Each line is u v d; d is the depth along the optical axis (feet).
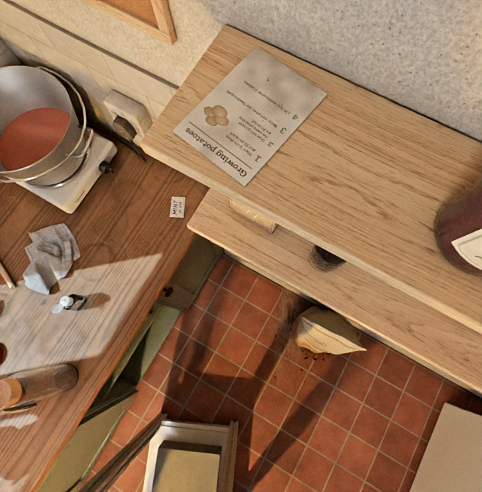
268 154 1.183
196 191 3.105
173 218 3.046
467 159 1.180
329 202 1.147
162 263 2.951
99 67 2.186
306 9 1.105
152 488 4.421
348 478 5.151
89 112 3.088
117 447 5.281
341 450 5.241
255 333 5.666
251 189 1.160
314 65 1.279
